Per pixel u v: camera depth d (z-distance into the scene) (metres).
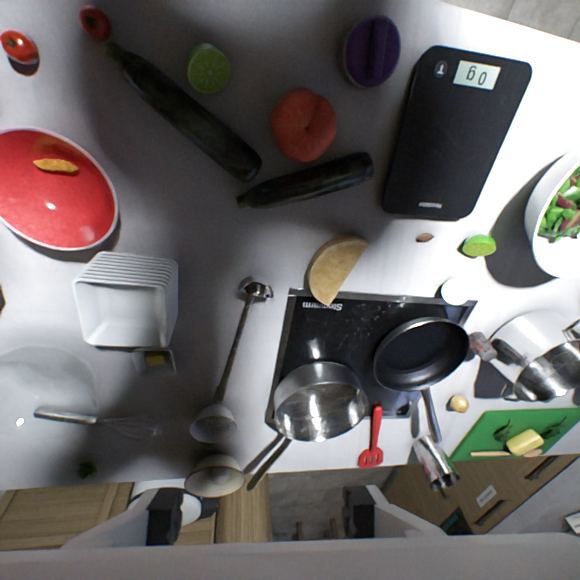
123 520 0.101
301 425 0.769
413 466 2.650
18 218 0.384
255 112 0.404
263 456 0.876
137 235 0.472
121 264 0.423
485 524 1.903
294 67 0.383
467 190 0.490
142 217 0.458
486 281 0.627
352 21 0.366
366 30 0.338
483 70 0.399
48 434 0.694
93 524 1.675
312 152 0.377
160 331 0.466
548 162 0.502
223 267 0.524
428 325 0.663
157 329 0.468
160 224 0.468
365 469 2.982
